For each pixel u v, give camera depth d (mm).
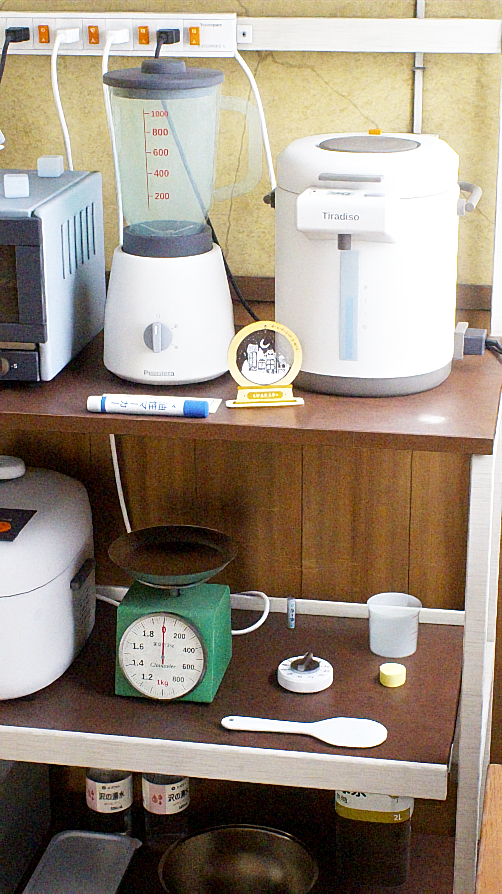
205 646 2123
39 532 2129
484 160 2220
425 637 2328
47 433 2474
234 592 2503
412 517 2408
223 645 2193
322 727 2072
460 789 2004
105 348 2053
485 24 2111
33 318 1958
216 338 2016
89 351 2178
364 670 2234
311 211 1849
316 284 1947
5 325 1968
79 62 2279
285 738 2062
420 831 2579
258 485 2437
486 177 2227
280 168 1957
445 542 2412
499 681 2469
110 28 2169
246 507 2453
